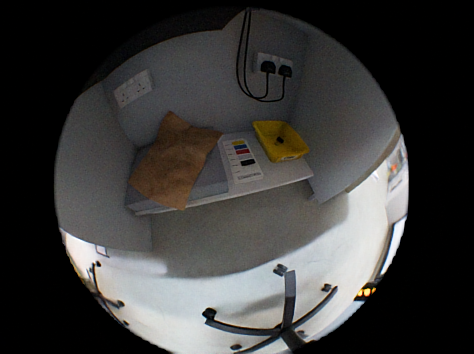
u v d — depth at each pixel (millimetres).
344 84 102
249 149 437
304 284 279
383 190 455
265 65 200
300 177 378
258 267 348
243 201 484
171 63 164
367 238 289
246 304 262
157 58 122
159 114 315
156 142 362
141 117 287
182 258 361
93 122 101
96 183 152
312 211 448
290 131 427
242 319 214
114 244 170
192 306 246
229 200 487
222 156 424
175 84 240
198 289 297
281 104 395
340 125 210
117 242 187
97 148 150
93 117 92
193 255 371
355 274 189
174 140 360
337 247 336
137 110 254
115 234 192
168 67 173
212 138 359
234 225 434
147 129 344
